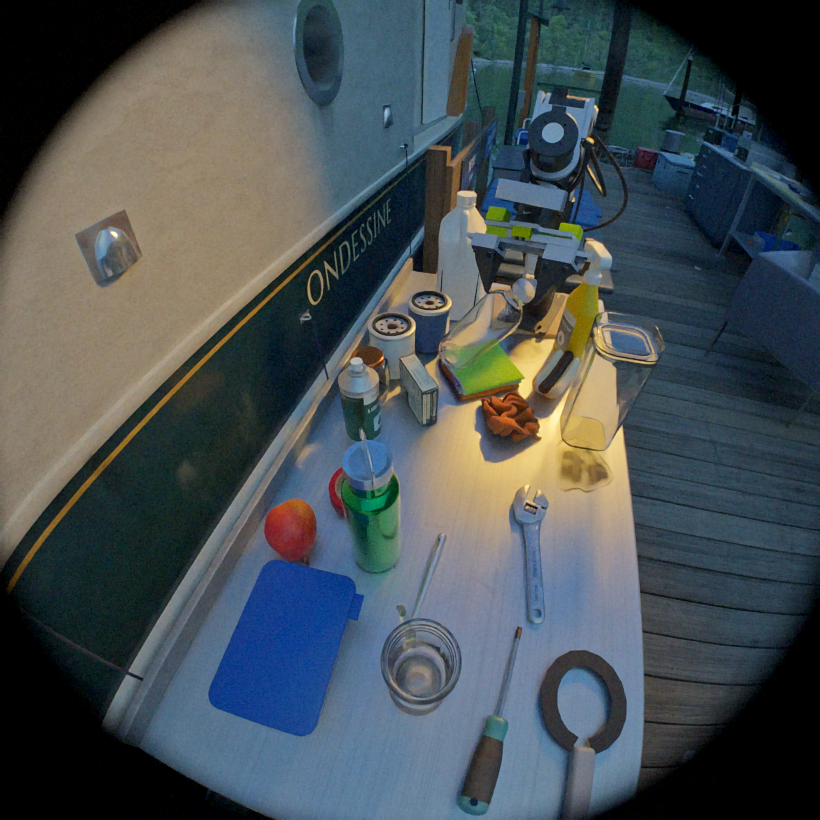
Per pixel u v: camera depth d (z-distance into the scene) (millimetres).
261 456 1333
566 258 515
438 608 504
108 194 617
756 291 1941
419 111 2877
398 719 412
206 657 449
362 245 1832
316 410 709
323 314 1582
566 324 835
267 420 1326
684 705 1065
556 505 618
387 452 421
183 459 961
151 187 702
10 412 525
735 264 3507
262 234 1090
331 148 1349
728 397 2109
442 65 3028
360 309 1977
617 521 597
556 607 505
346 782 364
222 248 946
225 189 904
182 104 710
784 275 1771
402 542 570
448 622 492
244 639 408
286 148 1097
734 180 3318
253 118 928
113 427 721
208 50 719
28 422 561
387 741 395
